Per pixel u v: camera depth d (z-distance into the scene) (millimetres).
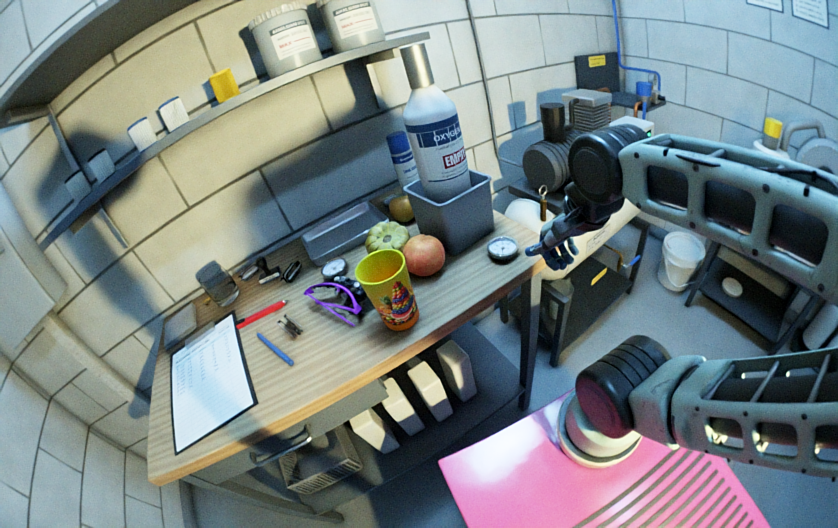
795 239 94
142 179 576
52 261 480
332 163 835
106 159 415
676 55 916
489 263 598
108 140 476
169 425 456
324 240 825
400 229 627
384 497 999
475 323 1563
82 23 199
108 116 449
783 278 836
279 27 451
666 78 1047
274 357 547
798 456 73
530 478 480
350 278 673
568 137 840
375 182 931
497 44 867
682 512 302
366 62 708
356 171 883
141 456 912
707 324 1093
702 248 1172
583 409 426
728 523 225
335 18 507
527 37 899
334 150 819
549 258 463
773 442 111
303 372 504
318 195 862
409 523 897
